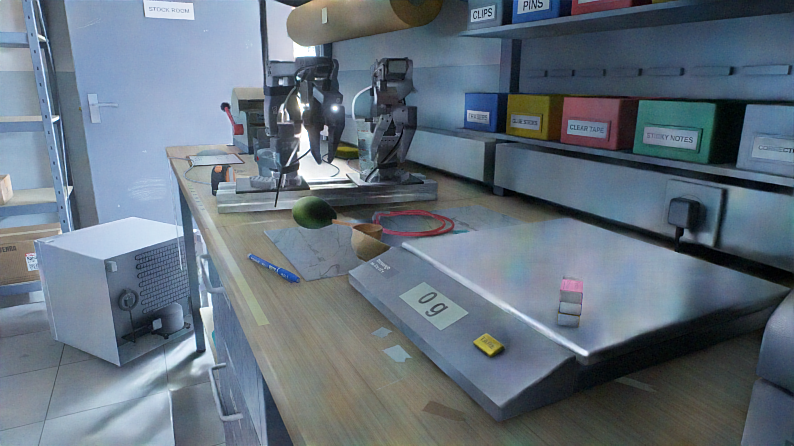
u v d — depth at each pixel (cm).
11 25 274.7
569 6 80.7
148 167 309.5
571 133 79.7
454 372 44.3
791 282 69.2
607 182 88.4
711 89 76.1
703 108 60.9
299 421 40.4
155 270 220.6
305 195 107.2
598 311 48.5
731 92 73.6
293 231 90.3
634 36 86.7
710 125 60.4
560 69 102.5
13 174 290.5
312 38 177.3
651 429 39.7
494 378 41.5
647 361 45.9
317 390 44.5
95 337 215.7
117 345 225.8
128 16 287.0
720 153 61.6
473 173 124.1
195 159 170.1
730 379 46.5
